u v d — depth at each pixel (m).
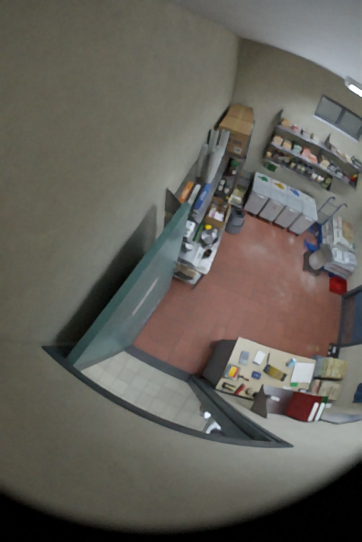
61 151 0.395
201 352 2.105
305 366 1.252
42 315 0.532
